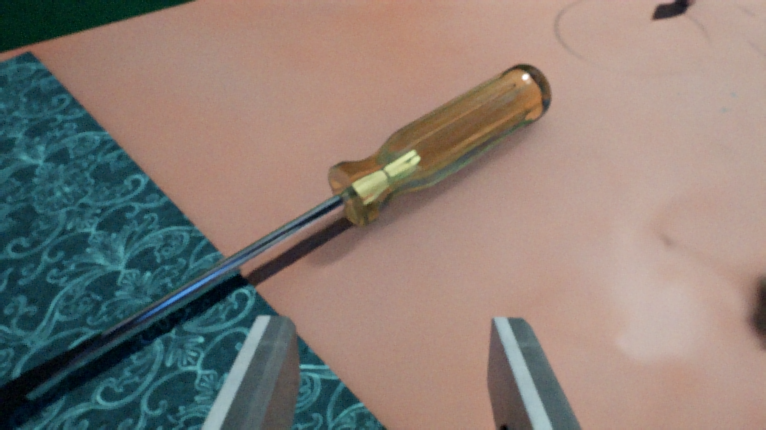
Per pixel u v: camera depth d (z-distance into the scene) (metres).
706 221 0.245
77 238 0.246
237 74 0.332
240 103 0.313
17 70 0.336
